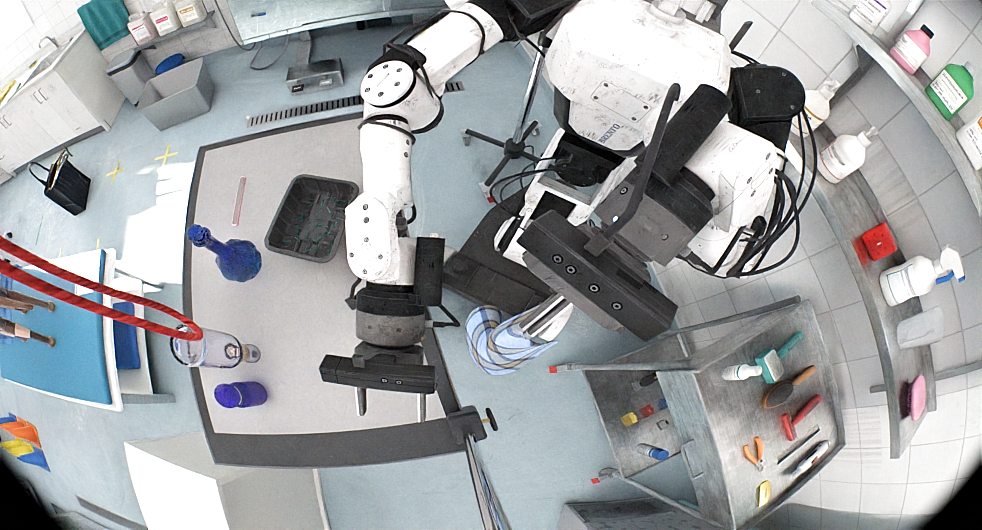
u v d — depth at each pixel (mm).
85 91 1384
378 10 1732
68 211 1257
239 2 1337
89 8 1062
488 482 240
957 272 226
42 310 613
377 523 846
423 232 1645
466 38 478
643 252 268
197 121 1870
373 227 401
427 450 534
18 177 1300
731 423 519
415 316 409
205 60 2177
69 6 940
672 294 1415
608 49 437
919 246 388
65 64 1085
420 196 1746
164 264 1341
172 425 889
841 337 599
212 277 663
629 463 959
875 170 505
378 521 853
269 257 716
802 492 508
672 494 983
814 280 717
